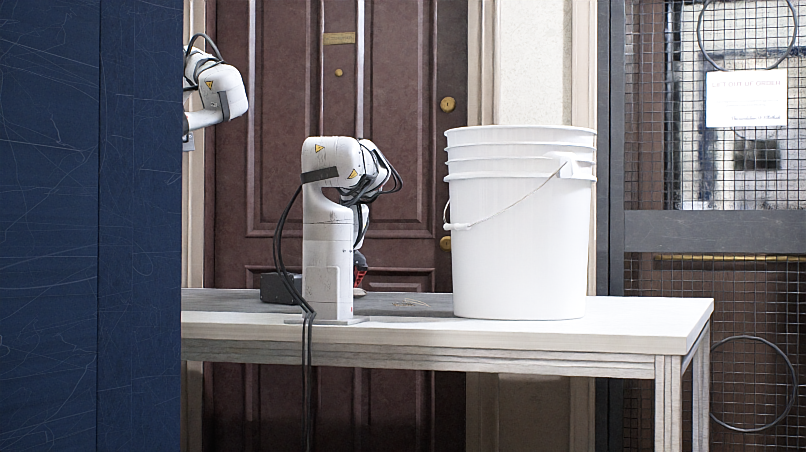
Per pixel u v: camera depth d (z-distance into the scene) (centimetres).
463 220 224.4
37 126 63.7
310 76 365.2
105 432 77.9
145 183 85.9
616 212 329.3
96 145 69.3
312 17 365.2
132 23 81.0
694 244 322.8
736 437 423.7
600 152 330.7
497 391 336.8
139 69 85.0
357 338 202.0
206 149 368.4
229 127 372.5
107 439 78.1
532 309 218.7
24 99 62.6
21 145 62.3
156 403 87.5
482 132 220.1
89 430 68.6
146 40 85.9
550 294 219.4
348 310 209.1
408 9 355.1
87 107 68.3
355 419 358.1
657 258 427.7
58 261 65.6
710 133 427.2
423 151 353.7
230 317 223.6
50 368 64.9
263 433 368.0
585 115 330.5
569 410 332.5
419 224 353.9
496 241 219.4
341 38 361.0
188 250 368.0
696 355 306.6
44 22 64.3
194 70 251.0
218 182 373.4
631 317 230.8
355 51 359.4
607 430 329.4
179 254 90.8
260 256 368.7
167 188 89.0
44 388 64.4
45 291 64.4
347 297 208.9
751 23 423.3
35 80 63.5
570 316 222.2
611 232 329.7
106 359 78.0
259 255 368.8
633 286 421.4
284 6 367.5
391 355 202.2
